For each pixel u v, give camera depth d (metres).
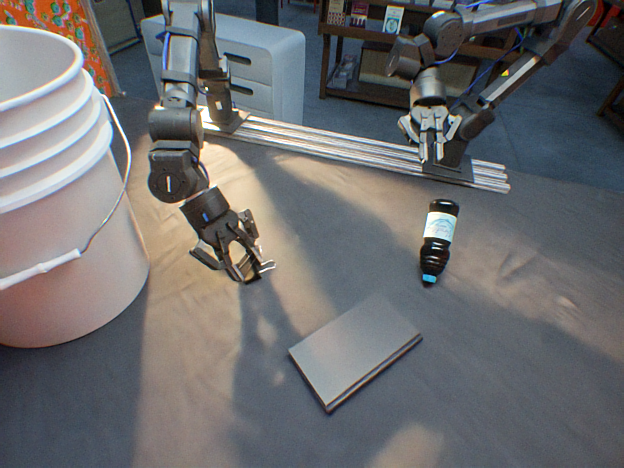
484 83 3.998
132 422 0.454
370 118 3.107
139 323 0.555
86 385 0.482
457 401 0.507
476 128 0.822
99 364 0.504
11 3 0.768
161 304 0.583
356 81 3.388
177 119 0.511
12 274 0.398
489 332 0.596
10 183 0.340
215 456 0.434
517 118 3.369
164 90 0.542
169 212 0.746
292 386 0.504
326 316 0.592
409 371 0.534
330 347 0.535
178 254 0.664
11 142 0.319
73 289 0.464
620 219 0.861
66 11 0.896
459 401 0.508
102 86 1.060
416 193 0.869
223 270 0.645
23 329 0.469
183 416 0.464
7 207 0.341
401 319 0.581
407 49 0.673
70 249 0.429
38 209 0.374
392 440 0.463
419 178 0.919
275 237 0.718
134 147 0.914
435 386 0.521
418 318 0.605
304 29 4.998
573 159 2.869
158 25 1.768
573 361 0.570
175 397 0.480
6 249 0.375
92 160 0.406
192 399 0.480
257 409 0.477
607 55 5.340
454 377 0.533
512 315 0.626
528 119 3.374
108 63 1.039
